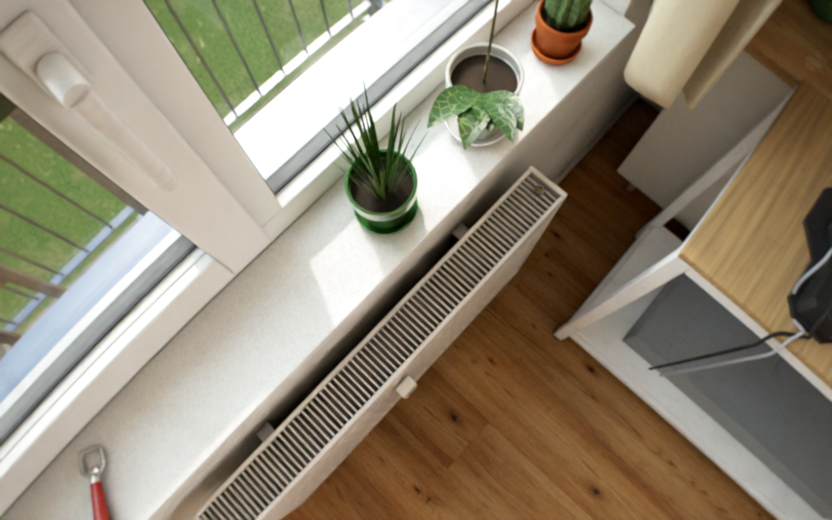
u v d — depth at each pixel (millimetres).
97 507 621
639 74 751
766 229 760
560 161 1471
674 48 668
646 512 1415
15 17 251
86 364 583
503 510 1430
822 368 699
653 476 1442
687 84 763
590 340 1407
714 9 581
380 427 1501
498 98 667
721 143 1165
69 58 288
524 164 1085
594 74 993
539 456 1468
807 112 817
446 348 1409
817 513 1256
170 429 670
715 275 742
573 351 1548
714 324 1308
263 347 698
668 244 1477
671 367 1290
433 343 1026
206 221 544
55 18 271
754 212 768
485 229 961
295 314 709
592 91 1102
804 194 774
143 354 631
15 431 562
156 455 661
